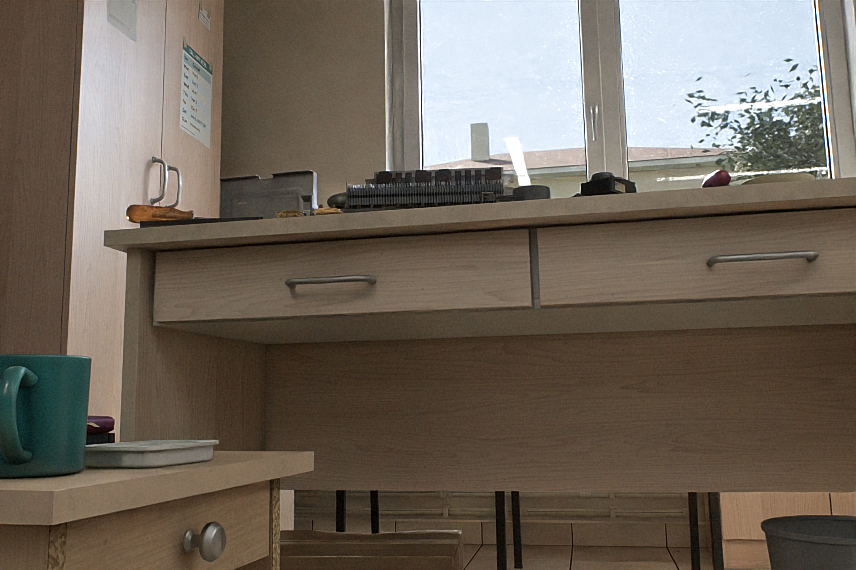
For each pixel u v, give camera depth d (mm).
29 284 1979
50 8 2084
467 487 1577
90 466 714
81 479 600
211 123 2759
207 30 2762
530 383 1579
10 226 2013
